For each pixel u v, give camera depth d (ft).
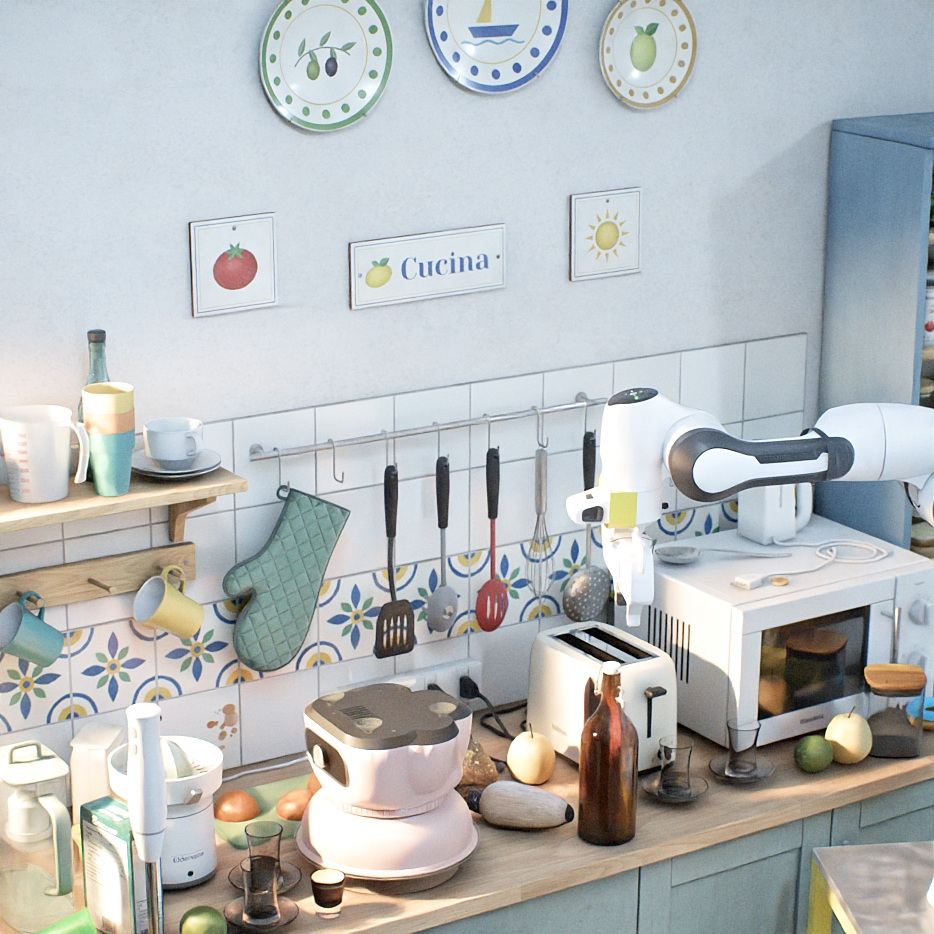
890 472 10.658
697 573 13.231
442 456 12.760
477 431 13.070
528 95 12.735
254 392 12.254
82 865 10.858
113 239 11.583
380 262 12.445
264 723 12.769
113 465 11.288
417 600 13.126
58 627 11.918
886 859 11.989
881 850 12.092
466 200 12.685
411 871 11.193
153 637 12.240
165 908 11.116
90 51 11.258
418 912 11.119
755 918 12.524
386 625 12.784
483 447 13.120
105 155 11.443
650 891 12.008
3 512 11.095
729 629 12.773
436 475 12.761
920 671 12.995
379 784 11.085
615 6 12.803
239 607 12.488
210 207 11.838
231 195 11.887
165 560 12.107
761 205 13.844
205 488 11.534
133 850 10.547
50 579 11.762
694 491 10.310
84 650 12.030
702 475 10.256
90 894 10.858
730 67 13.458
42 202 11.321
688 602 13.047
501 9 12.468
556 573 13.629
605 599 13.619
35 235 11.345
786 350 14.195
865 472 10.624
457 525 13.156
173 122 11.603
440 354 12.843
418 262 12.577
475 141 12.621
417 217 12.539
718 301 13.844
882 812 12.845
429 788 11.208
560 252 13.118
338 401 12.555
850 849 12.105
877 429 10.584
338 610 12.847
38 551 11.748
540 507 13.181
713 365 13.902
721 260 13.779
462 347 12.912
